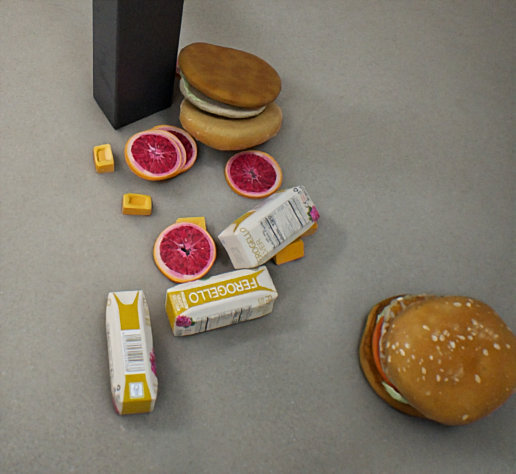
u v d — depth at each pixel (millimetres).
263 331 752
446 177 872
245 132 816
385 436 692
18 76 955
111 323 711
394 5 1050
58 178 861
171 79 884
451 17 1037
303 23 1024
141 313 713
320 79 962
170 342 743
